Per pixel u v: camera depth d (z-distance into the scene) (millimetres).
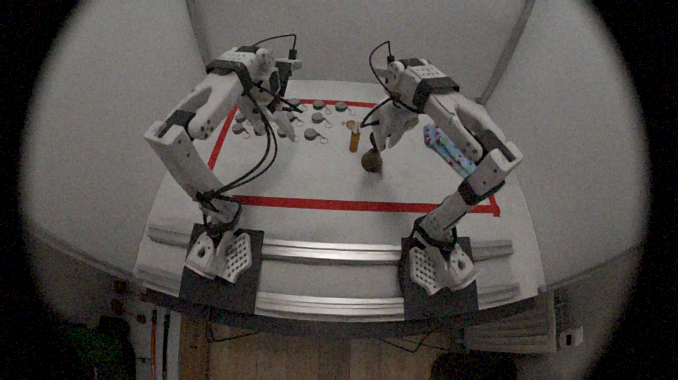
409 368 934
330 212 456
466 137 198
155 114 421
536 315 493
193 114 198
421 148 555
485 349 704
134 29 272
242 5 457
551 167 396
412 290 348
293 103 599
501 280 384
